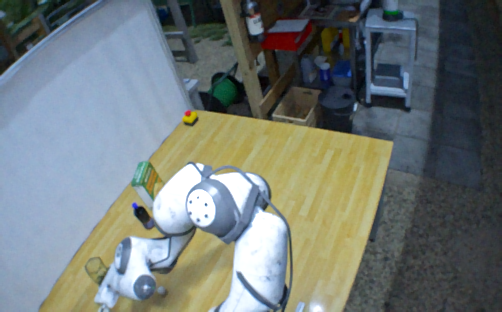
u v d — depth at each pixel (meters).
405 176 2.342
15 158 1.046
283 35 2.332
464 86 2.904
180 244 0.835
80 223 1.399
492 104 2.637
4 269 1.015
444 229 1.956
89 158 1.397
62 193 1.290
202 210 0.573
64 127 1.244
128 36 1.447
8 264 1.035
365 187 1.316
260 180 0.706
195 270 1.217
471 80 2.948
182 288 1.171
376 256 1.970
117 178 1.576
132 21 1.443
